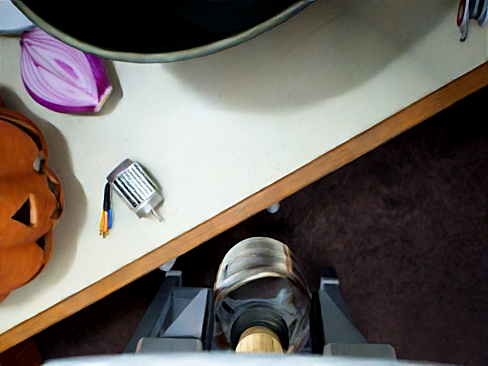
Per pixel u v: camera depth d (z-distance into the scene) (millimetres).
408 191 1437
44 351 1677
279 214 1486
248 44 558
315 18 546
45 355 1680
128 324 1623
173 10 473
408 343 1551
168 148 594
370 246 1486
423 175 1423
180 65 570
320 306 215
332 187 1453
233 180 596
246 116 577
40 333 1661
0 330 677
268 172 590
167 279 1435
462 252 1467
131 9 419
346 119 568
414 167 1419
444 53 543
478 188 1419
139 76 577
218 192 602
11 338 678
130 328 1626
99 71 536
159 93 579
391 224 1465
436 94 554
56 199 547
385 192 1443
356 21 543
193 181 601
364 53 550
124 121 591
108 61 576
